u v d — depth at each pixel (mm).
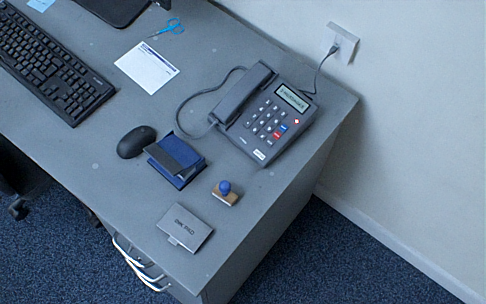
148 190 1156
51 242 1837
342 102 1278
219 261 1088
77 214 1888
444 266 1717
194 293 1056
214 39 1356
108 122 1233
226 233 1116
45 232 1853
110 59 1317
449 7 944
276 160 1200
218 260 1089
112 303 1748
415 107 1215
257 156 1174
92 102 1232
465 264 1613
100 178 1166
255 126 1191
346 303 1772
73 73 1264
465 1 912
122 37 1350
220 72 1308
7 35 1321
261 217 1136
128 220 1123
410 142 1330
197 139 1219
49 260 1808
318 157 1388
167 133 1224
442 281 1777
